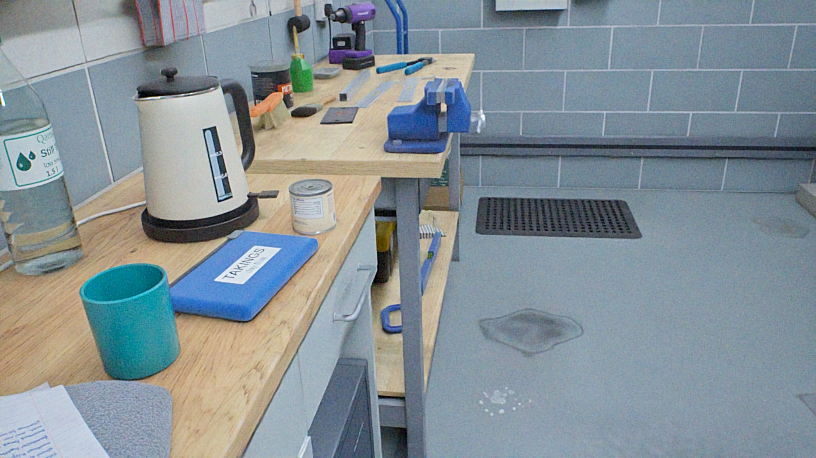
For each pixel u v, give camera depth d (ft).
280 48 6.571
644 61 10.565
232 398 1.903
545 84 10.976
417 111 4.198
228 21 5.316
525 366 6.747
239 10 5.529
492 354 6.973
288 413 2.353
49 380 2.015
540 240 9.648
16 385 1.996
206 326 2.287
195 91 2.828
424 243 7.841
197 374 2.021
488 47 10.871
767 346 6.887
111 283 2.085
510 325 7.498
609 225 9.993
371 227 3.780
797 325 7.236
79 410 1.666
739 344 6.945
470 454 5.591
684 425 5.809
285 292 2.499
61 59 3.307
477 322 7.587
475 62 11.009
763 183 11.079
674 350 6.897
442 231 8.125
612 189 11.549
